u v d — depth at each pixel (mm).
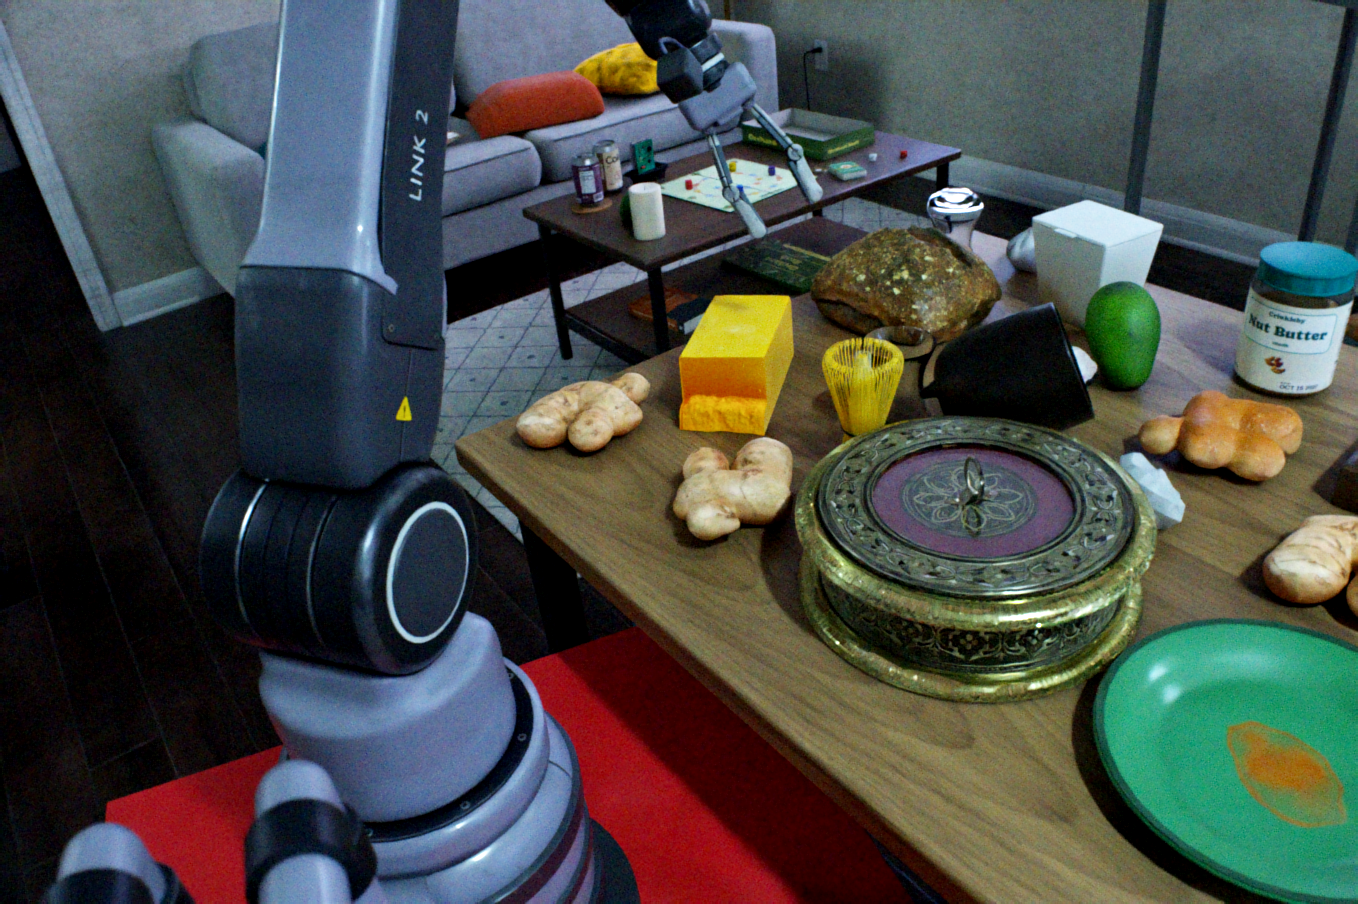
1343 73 1968
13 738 1703
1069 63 3091
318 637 427
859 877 681
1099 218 957
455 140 3012
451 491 463
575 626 1008
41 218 4514
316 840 204
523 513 826
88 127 2999
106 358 3059
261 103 2977
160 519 2255
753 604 689
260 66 2959
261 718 1698
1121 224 940
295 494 432
